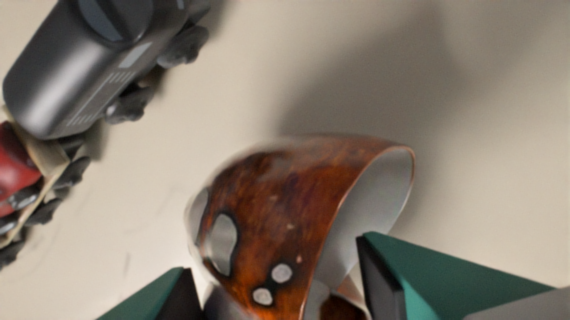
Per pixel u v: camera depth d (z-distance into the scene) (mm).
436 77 112
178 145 142
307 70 122
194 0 108
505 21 103
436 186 119
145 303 70
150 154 146
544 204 110
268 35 123
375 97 118
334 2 115
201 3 112
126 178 152
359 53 117
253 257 67
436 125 115
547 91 103
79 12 90
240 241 69
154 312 68
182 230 149
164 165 145
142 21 93
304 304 61
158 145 144
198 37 116
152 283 82
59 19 91
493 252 118
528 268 115
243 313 80
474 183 115
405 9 110
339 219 109
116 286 168
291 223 65
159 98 140
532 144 107
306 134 87
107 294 171
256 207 70
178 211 148
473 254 120
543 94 104
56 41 92
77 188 161
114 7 95
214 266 77
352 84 119
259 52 126
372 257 78
